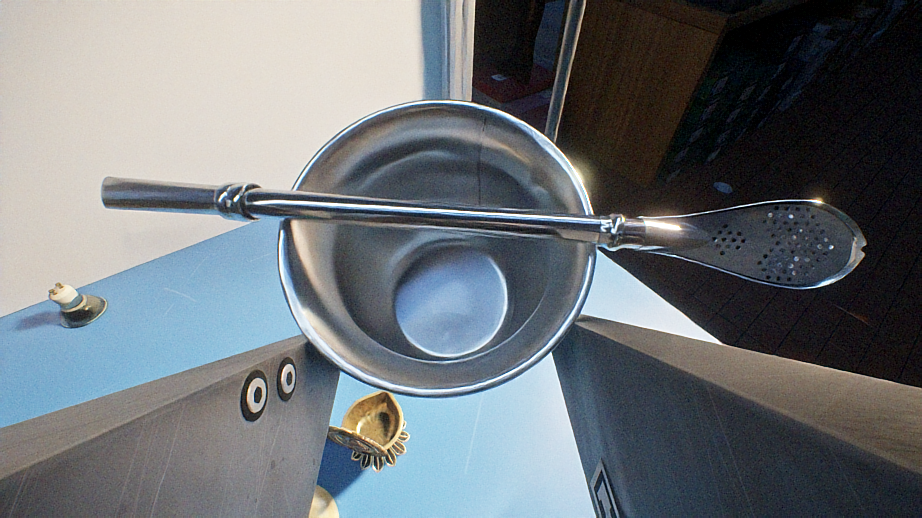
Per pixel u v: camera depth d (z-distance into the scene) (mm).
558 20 2043
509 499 390
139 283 544
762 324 1490
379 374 85
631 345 61
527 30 1799
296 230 96
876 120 2722
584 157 2211
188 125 499
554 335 88
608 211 1898
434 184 143
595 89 1991
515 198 130
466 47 647
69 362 462
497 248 175
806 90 2950
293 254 93
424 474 402
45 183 446
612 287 584
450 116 108
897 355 1428
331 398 101
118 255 540
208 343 488
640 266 1665
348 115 629
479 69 2082
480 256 180
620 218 88
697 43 1547
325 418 95
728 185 2095
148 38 427
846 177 2212
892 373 1377
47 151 431
